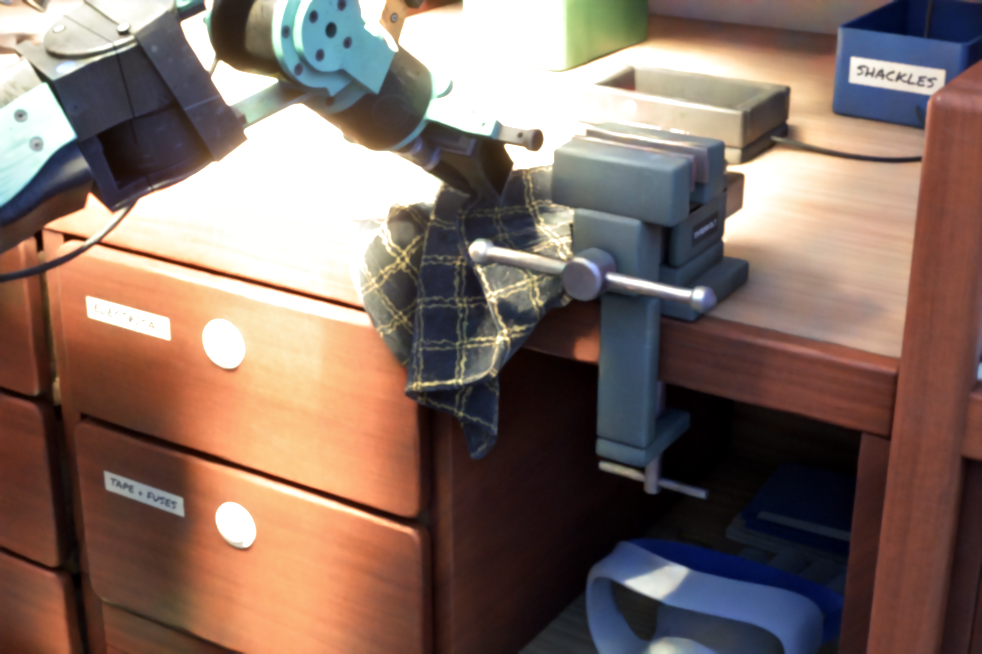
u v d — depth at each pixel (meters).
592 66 1.414
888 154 1.174
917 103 1.230
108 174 0.743
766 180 1.115
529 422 1.086
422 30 1.544
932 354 0.753
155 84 0.730
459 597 1.052
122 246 1.098
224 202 1.035
